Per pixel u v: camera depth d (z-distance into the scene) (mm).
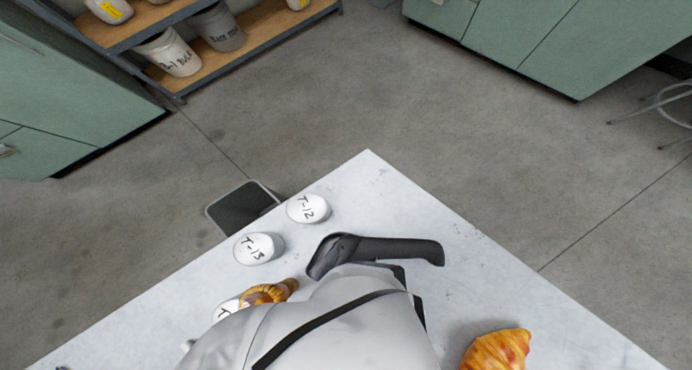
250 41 1591
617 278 1004
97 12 1093
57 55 985
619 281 1000
